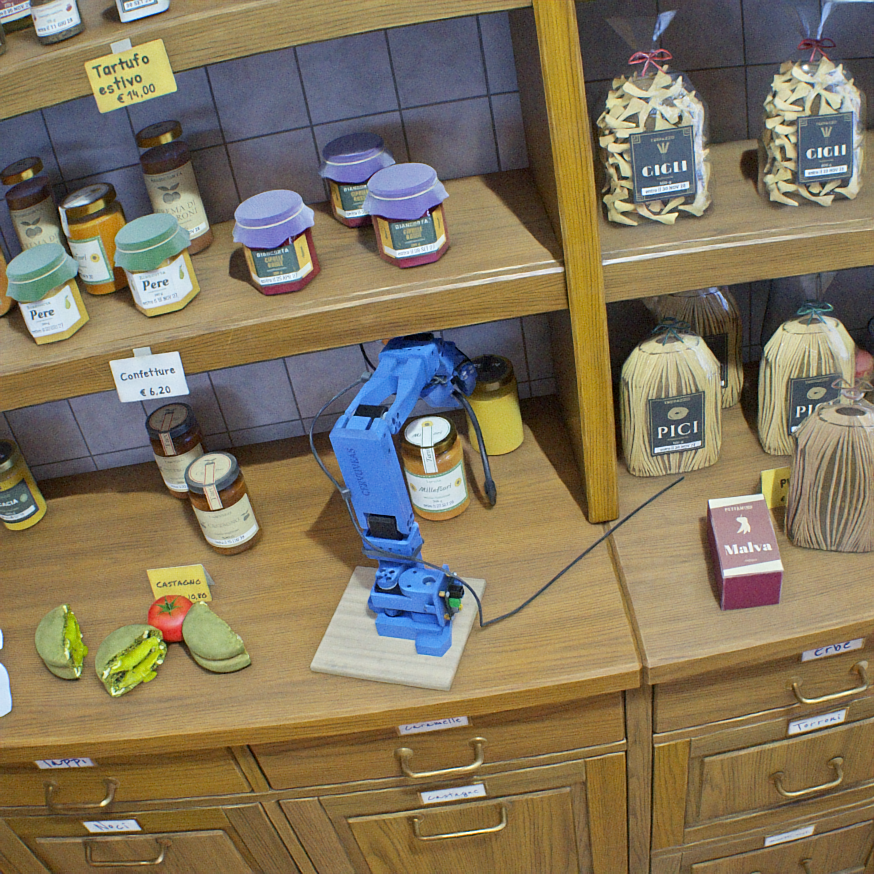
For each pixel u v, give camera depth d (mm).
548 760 1194
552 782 1226
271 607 1193
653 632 1082
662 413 1200
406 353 1080
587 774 1221
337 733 1080
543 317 1357
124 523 1349
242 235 1023
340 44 1110
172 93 1126
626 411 1221
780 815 1351
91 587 1260
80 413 1388
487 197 1170
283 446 1429
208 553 1281
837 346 1163
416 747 1155
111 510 1375
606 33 1123
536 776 1214
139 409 1393
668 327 1155
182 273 1057
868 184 1088
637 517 1221
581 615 1117
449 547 1230
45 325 1048
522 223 1108
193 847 1280
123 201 1203
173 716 1081
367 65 1129
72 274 1042
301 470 1383
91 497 1404
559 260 1037
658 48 1138
